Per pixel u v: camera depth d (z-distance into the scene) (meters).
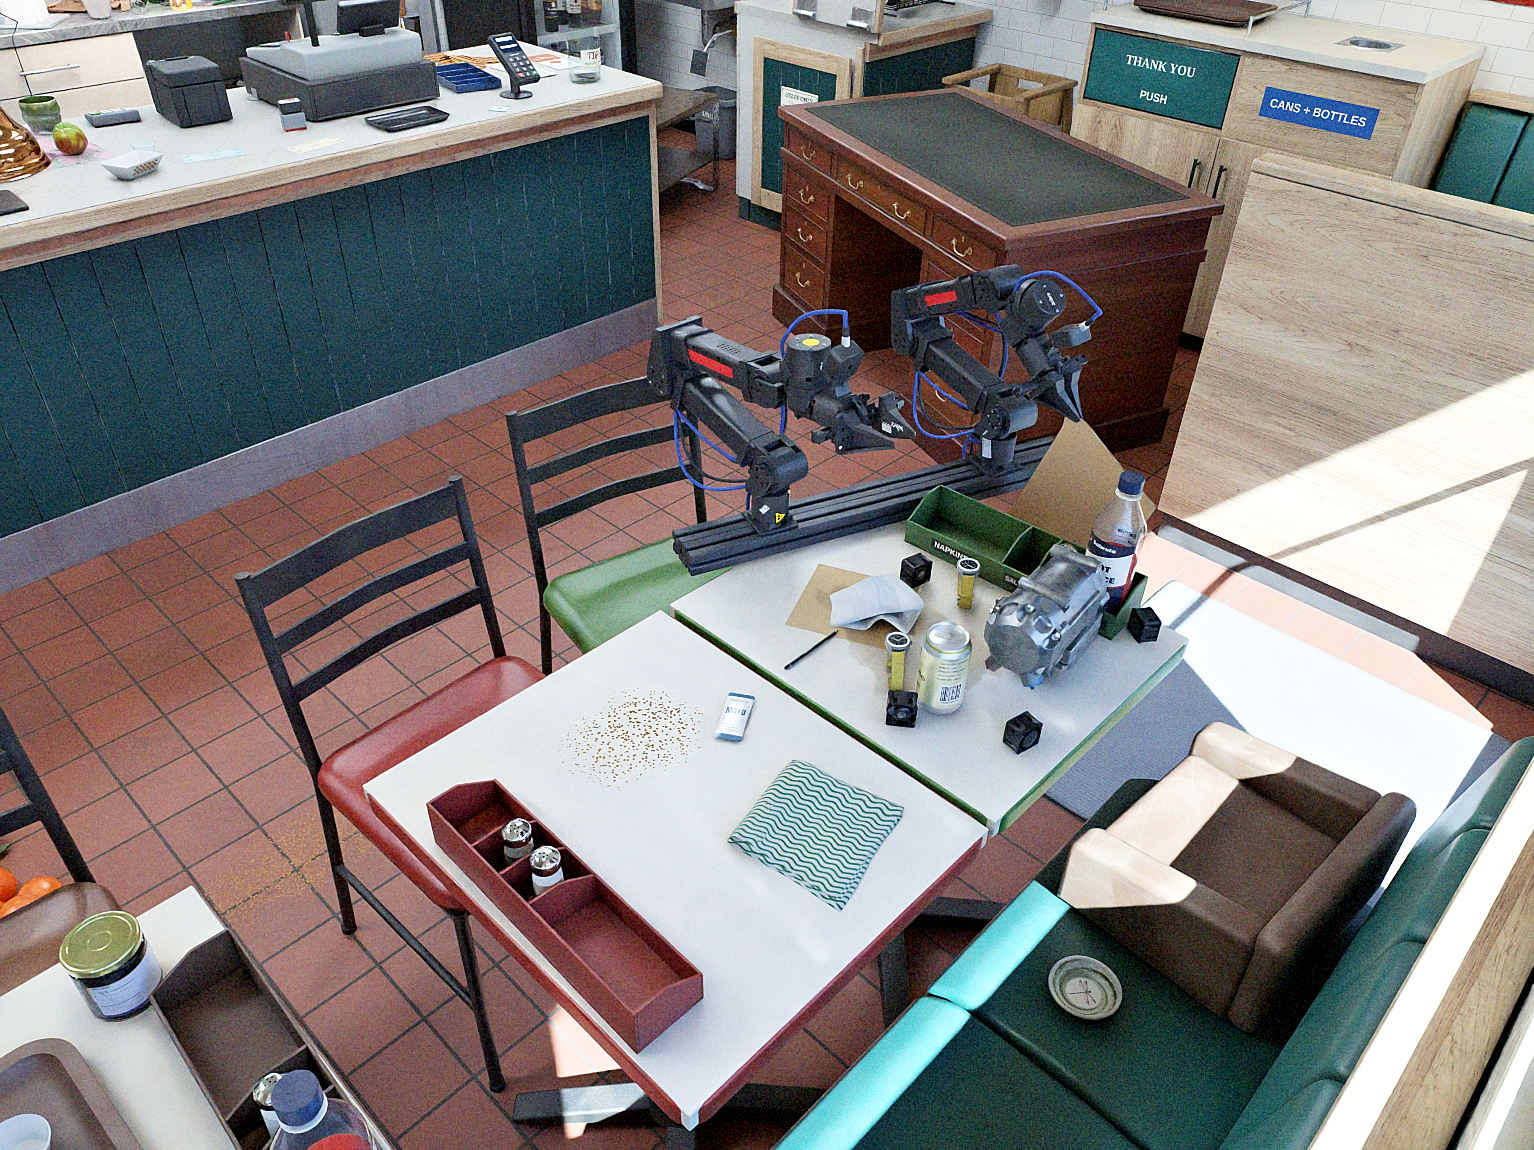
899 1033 1.494
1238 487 2.941
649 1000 1.107
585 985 1.160
